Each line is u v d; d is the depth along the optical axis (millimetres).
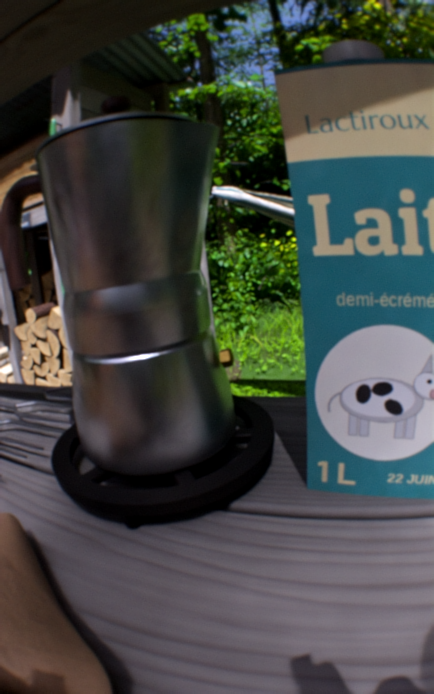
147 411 170
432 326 134
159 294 165
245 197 1552
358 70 113
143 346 166
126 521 161
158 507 157
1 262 1548
